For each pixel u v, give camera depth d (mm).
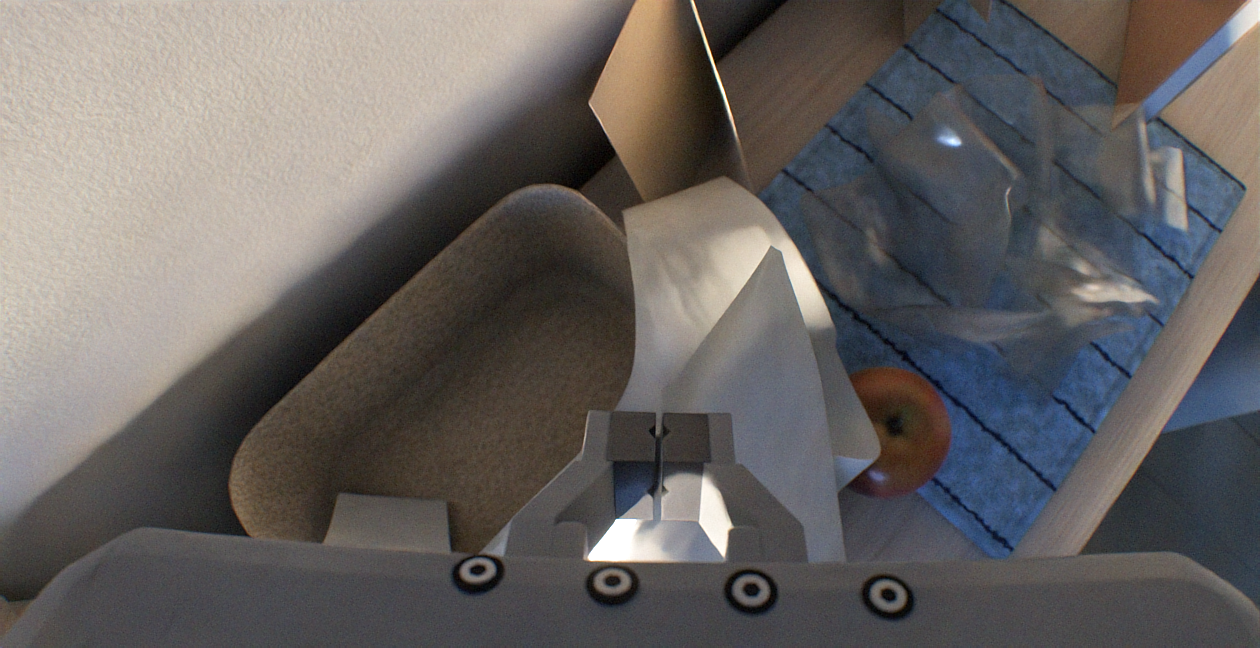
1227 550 1145
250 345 318
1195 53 368
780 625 102
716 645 99
